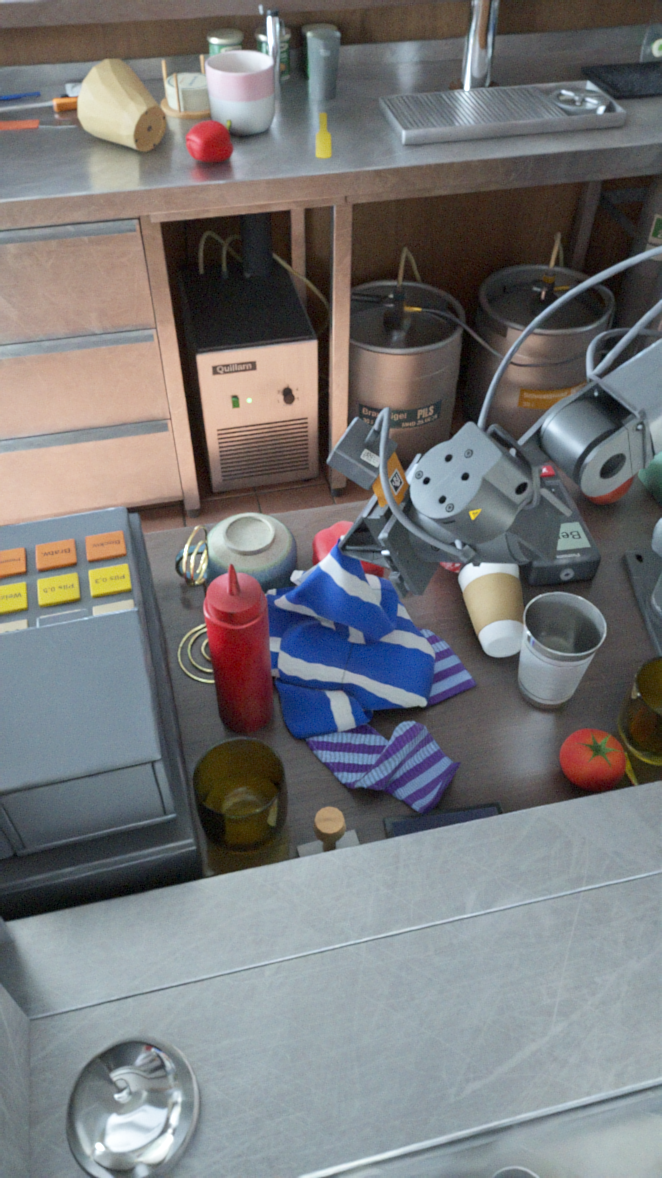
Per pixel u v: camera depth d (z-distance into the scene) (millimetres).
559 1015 616
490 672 907
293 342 2124
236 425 2259
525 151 1817
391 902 669
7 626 764
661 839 706
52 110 1945
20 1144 542
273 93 1832
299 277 2345
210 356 2096
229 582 731
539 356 2340
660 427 649
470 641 935
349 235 1880
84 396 2017
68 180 1703
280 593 937
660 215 2355
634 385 654
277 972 634
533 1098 581
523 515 663
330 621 897
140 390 2039
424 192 1830
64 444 2064
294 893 673
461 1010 618
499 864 691
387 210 2461
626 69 2145
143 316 1907
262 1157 558
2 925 626
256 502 2413
